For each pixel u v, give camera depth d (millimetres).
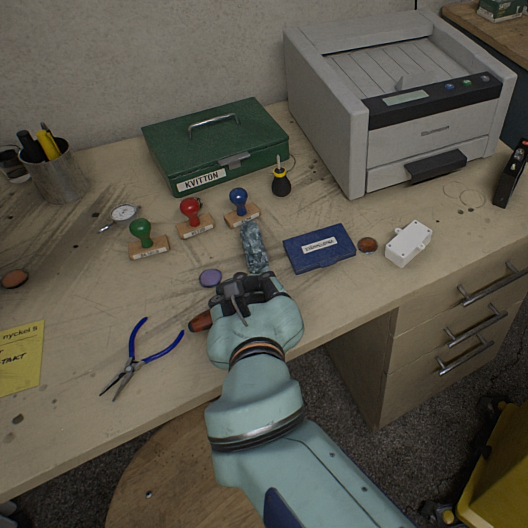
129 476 783
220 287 638
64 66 863
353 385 1322
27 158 816
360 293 764
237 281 521
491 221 907
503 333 1307
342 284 774
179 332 690
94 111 942
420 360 1078
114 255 779
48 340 665
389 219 889
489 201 948
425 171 903
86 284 735
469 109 906
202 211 865
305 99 965
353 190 890
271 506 345
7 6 764
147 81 960
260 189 919
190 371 649
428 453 1290
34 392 613
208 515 754
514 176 877
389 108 807
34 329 674
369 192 938
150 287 741
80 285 733
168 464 800
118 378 629
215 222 849
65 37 835
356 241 843
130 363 644
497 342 1333
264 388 433
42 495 1150
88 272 751
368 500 332
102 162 939
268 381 444
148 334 684
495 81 905
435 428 1339
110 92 935
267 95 1133
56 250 777
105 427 590
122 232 815
